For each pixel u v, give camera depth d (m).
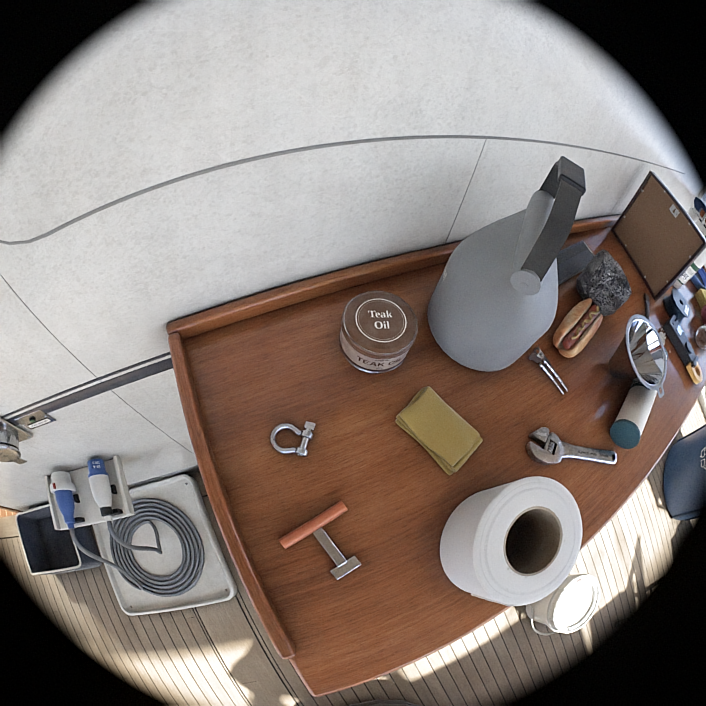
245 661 0.880
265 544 0.381
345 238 0.491
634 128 0.430
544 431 0.460
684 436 1.319
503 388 0.505
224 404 0.463
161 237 0.354
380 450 0.450
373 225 0.489
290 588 0.356
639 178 0.630
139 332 0.470
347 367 0.503
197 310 0.490
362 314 0.475
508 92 0.326
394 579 0.369
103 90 0.178
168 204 0.323
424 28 0.230
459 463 0.436
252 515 0.397
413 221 0.513
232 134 0.281
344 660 0.308
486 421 0.478
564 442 0.457
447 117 0.346
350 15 0.204
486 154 0.430
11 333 0.329
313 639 0.322
